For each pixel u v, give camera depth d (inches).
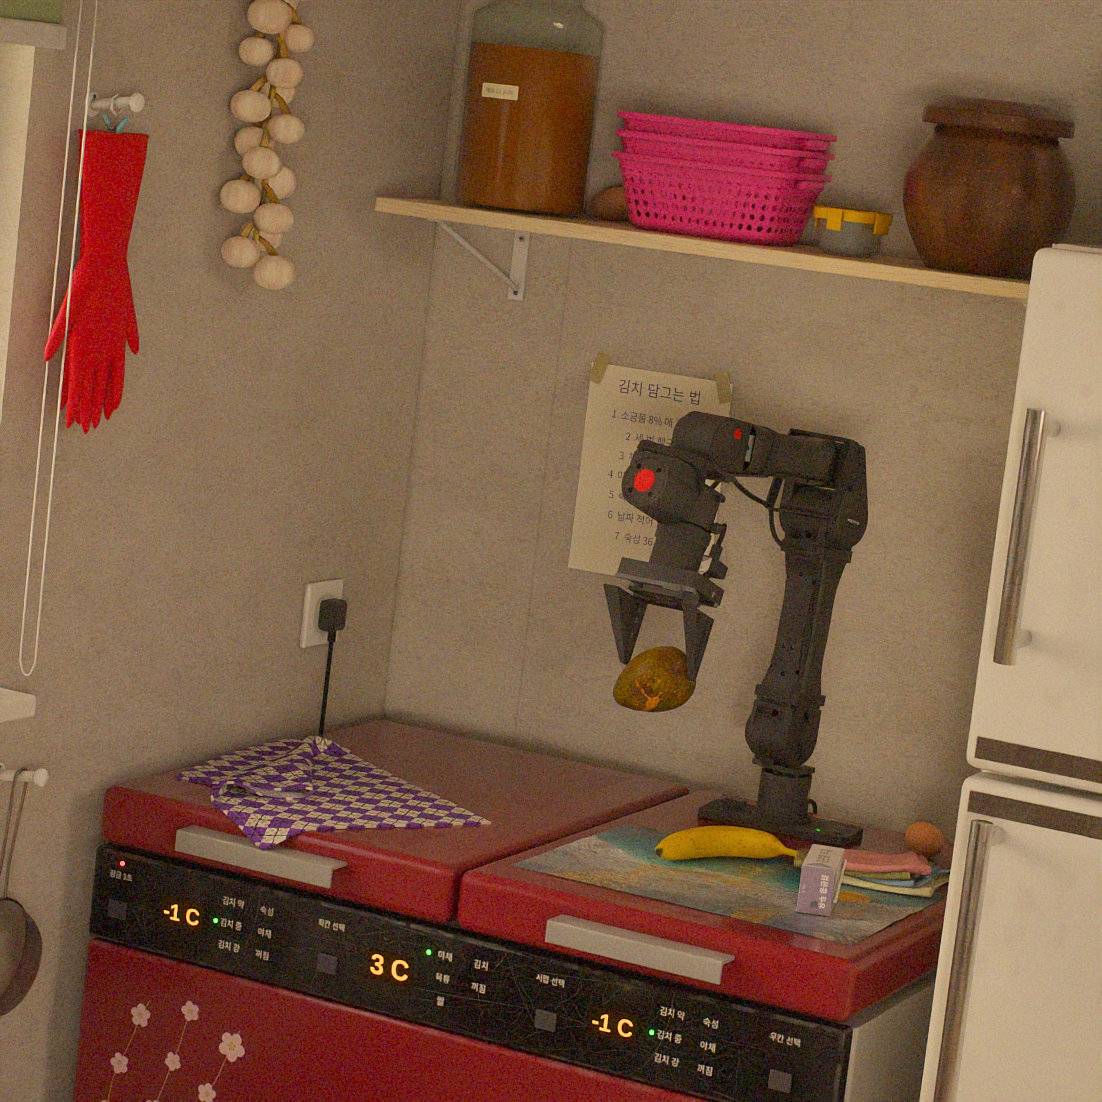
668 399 157.53
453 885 132.47
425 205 150.85
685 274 156.66
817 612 144.54
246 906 136.78
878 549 153.10
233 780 141.92
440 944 132.53
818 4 152.45
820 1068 125.09
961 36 149.33
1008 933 120.29
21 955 135.60
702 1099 127.80
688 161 146.48
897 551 152.67
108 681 142.55
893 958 128.34
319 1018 135.51
